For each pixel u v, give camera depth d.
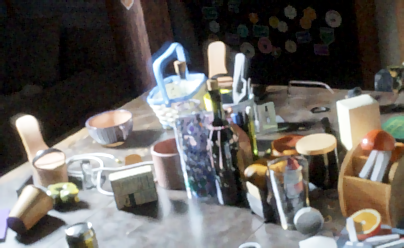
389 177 1.836
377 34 3.768
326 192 2.084
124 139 2.557
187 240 1.978
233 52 4.282
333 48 3.931
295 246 1.870
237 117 2.258
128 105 2.942
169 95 2.752
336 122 2.486
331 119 2.514
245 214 2.049
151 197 2.193
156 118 2.774
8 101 4.194
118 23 3.095
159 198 2.213
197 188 2.141
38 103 4.111
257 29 4.139
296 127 2.502
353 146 1.933
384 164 1.852
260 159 2.175
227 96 2.441
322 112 2.577
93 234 1.855
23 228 2.149
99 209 2.212
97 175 2.397
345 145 2.072
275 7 4.029
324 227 1.926
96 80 4.373
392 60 3.775
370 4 3.714
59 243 2.073
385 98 2.596
